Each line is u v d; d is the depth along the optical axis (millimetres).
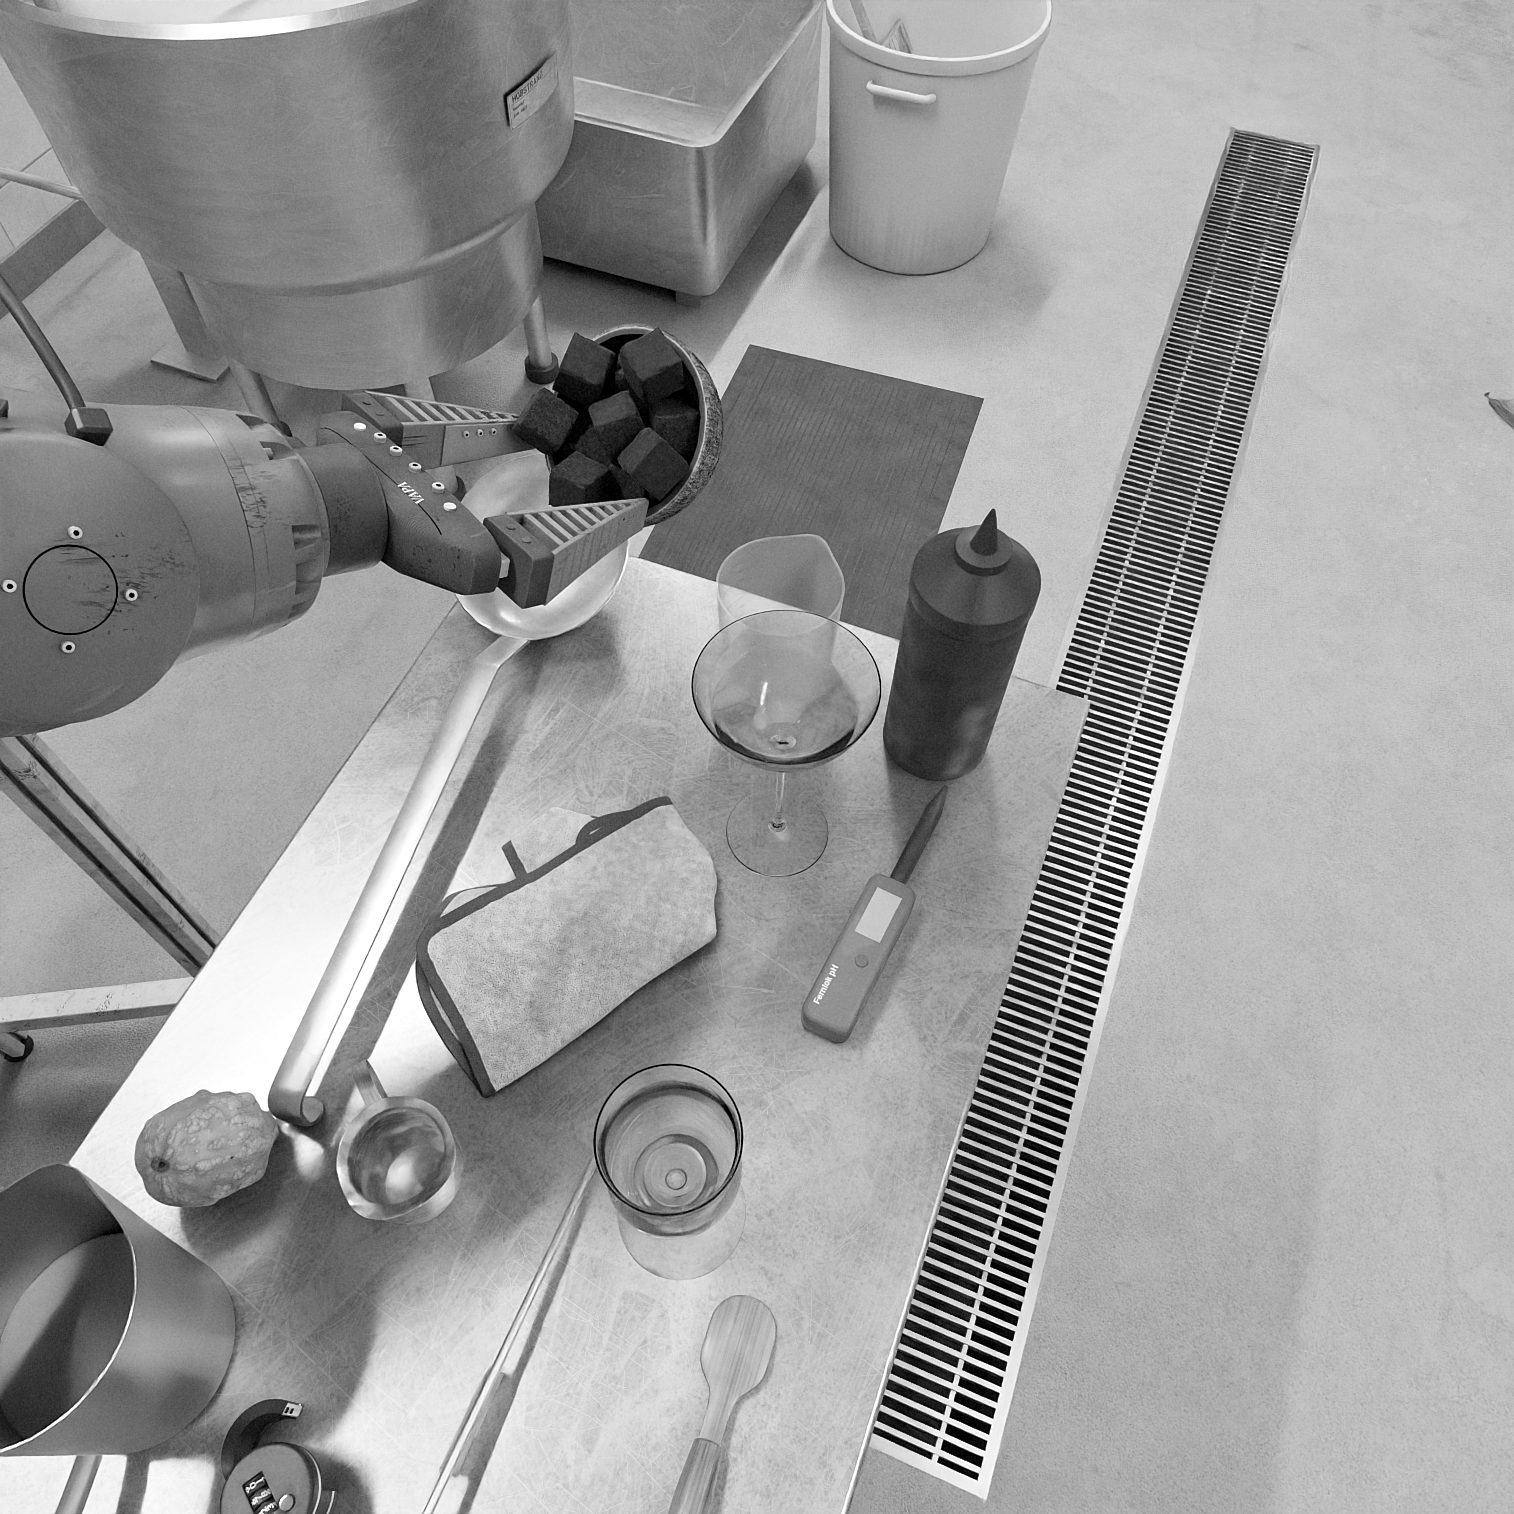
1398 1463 1391
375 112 1500
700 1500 610
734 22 2629
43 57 1449
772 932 799
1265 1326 1469
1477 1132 1600
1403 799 1882
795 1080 745
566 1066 748
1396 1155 1583
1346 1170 1572
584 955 763
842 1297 677
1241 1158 1579
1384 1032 1675
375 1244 691
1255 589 2116
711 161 2216
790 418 2337
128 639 414
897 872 804
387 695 1976
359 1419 643
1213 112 2957
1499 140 2899
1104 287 2577
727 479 2246
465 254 1776
